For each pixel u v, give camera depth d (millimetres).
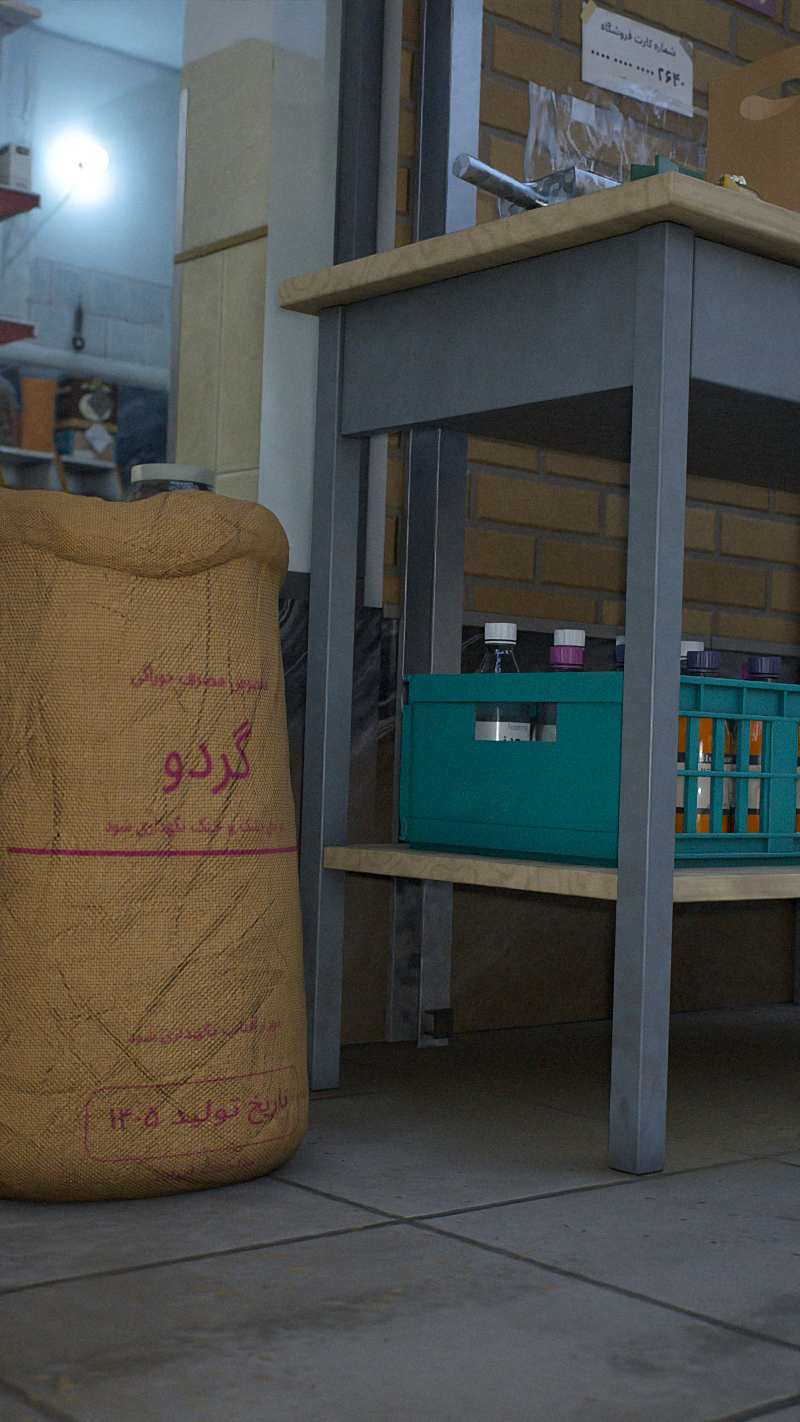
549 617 2348
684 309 1537
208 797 1402
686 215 1512
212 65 3286
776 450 1959
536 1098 1842
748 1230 1348
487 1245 1282
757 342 1600
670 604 1529
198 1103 1386
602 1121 1736
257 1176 1453
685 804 1669
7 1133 1339
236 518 1427
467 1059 2065
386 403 1797
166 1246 1252
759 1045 2242
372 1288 1170
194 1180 1392
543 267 1640
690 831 1669
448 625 2156
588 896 1569
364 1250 1259
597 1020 2410
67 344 8451
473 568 2264
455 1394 981
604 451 2003
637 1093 1513
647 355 1534
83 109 8505
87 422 8175
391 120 2192
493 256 1656
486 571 2278
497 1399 976
